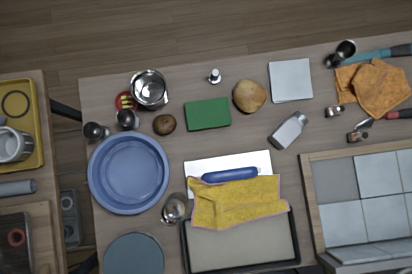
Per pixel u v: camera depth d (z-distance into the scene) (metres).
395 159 0.840
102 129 0.792
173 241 0.850
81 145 1.287
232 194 0.840
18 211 0.759
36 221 0.757
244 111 0.844
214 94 0.876
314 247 0.838
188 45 1.621
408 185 0.835
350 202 0.833
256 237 0.822
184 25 1.627
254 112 0.873
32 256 0.742
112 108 0.874
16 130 0.727
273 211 0.804
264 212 0.805
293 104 0.874
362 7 1.633
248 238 0.822
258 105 0.830
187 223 0.824
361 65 0.838
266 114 0.872
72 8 1.632
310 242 0.850
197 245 0.820
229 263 0.818
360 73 0.822
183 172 0.862
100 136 0.790
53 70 1.612
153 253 0.762
